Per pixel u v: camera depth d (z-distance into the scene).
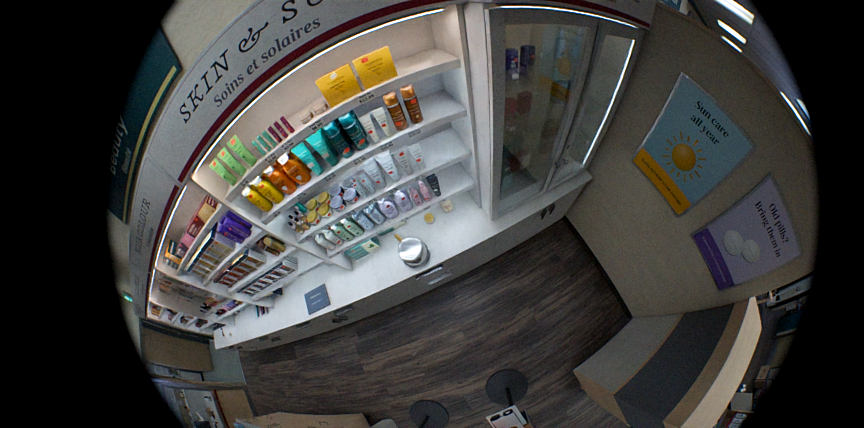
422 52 0.579
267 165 0.425
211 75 0.115
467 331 1.668
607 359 1.051
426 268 1.155
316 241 0.877
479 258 1.629
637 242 1.147
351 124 0.531
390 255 1.218
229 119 0.220
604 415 0.927
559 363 1.380
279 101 0.445
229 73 0.151
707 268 0.547
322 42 0.251
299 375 1.376
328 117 0.449
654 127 0.695
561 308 1.653
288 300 1.093
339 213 0.790
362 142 0.602
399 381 1.436
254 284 0.790
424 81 0.702
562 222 2.092
